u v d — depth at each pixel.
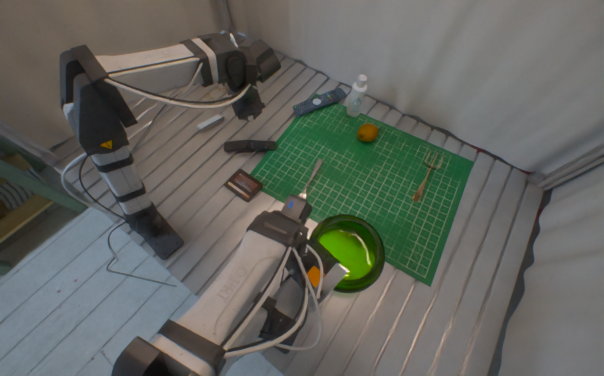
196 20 1.005
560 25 0.525
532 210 0.742
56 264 1.507
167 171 0.793
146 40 0.886
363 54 0.847
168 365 0.251
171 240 0.682
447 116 0.835
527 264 1.529
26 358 1.293
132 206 0.554
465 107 0.781
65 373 1.266
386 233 0.705
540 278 0.608
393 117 0.903
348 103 0.871
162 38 0.930
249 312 0.269
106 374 1.266
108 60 0.369
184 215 0.726
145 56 0.391
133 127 0.872
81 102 0.339
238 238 0.697
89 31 0.748
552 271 0.583
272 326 0.591
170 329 0.245
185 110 0.914
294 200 0.473
